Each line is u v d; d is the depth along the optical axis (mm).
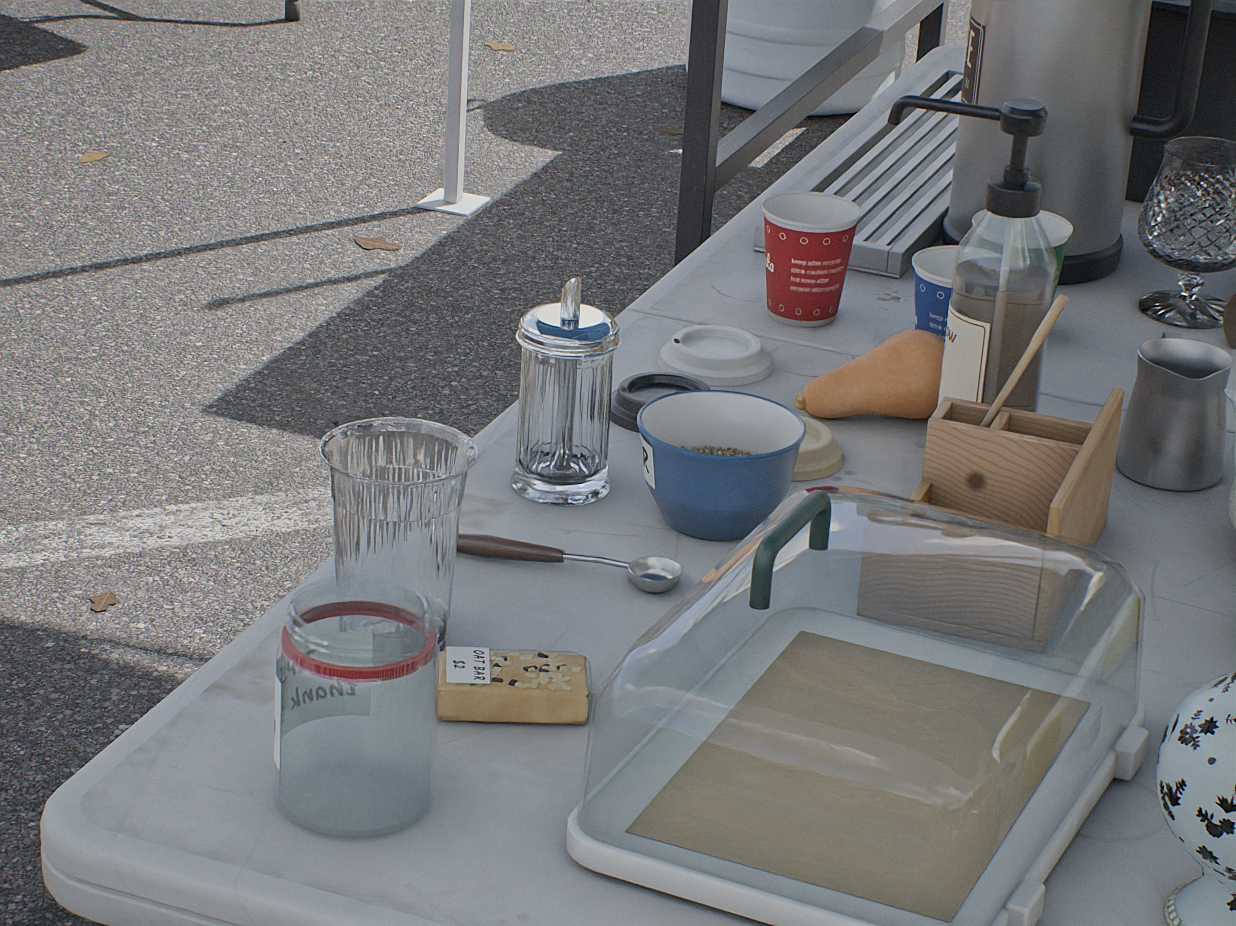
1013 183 2144
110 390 4138
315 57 5578
